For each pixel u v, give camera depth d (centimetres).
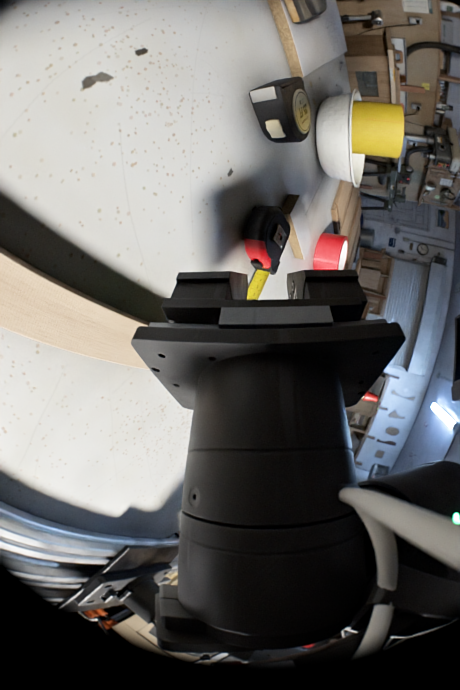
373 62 101.6
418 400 404.5
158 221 14.9
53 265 8.9
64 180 8.3
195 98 14.0
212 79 14.5
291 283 15.6
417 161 236.1
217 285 9.7
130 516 14.1
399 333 7.1
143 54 8.7
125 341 12.4
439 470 6.3
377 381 457.4
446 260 434.0
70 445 9.8
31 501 5.1
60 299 8.3
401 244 506.7
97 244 11.2
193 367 8.1
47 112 5.9
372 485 6.7
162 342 7.1
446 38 120.3
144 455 16.6
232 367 7.2
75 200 9.3
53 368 9.3
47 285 7.6
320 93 34.8
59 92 5.9
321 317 7.8
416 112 167.4
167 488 19.9
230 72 15.7
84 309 9.7
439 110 151.2
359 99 35.7
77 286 10.5
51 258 8.8
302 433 5.4
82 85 6.8
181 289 9.6
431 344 406.1
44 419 8.3
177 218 16.4
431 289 428.9
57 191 8.2
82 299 9.5
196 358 7.7
